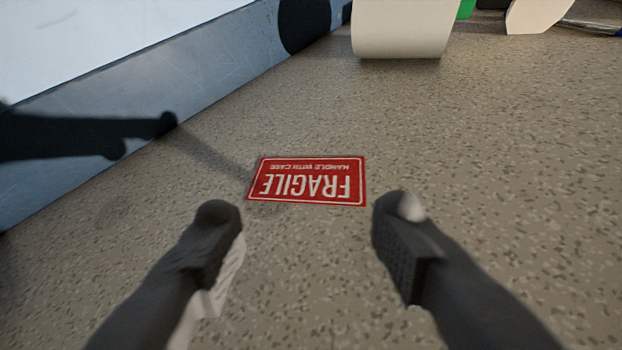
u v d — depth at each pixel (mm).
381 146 171
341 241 126
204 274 64
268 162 187
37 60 182
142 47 228
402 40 218
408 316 96
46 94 183
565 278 93
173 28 239
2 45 167
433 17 191
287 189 161
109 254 158
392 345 91
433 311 62
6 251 185
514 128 154
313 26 360
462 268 59
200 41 248
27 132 185
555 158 132
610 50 188
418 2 191
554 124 149
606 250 96
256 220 149
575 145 134
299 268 121
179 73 248
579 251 98
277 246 133
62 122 197
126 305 53
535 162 133
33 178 200
